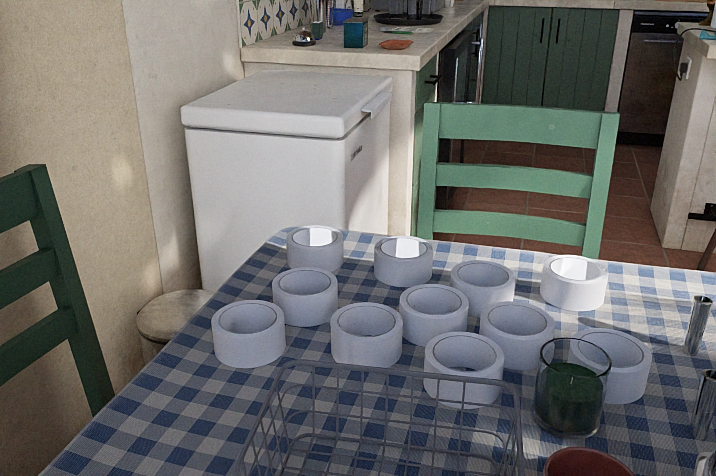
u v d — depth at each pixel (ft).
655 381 2.817
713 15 9.068
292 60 7.491
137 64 5.762
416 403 2.690
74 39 4.959
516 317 3.111
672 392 2.749
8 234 4.551
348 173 5.991
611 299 3.450
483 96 14.587
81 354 3.814
